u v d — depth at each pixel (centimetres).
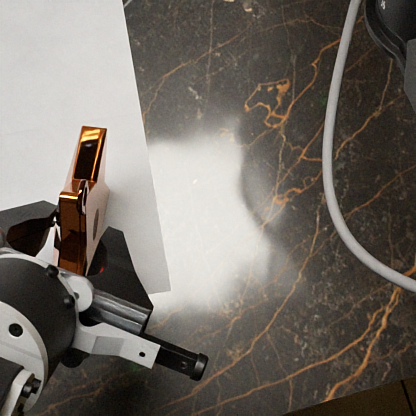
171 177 60.9
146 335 46.7
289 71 63.0
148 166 61.0
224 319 58.6
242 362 58.0
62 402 57.1
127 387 57.4
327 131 44.8
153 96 62.2
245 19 63.8
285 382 57.8
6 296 40.5
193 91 62.4
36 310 41.0
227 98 62.4
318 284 59.4
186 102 62.2
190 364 46.3
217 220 60.2
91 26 63.3
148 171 60.9
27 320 39.9
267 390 57.6
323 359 58.2
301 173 61.2
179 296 58.9
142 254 59.5
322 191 60.9
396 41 40.7
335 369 58.1
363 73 63.1
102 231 59.8
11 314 39.5
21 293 41.2
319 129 62.0
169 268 59.4
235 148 61.5
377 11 41.5
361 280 59.5
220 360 58.0
